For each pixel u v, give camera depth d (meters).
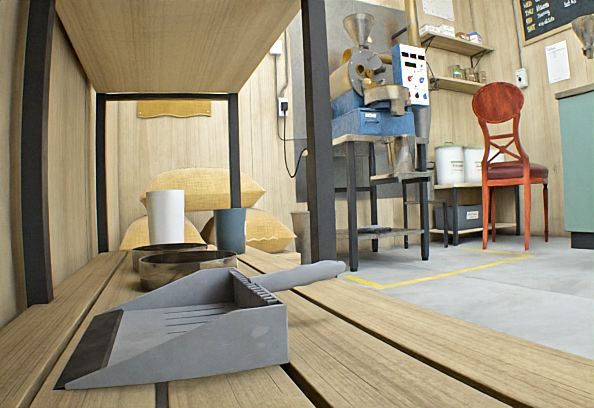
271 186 2.790
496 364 0.287
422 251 2.345
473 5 3.540
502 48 3.245
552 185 2.824
